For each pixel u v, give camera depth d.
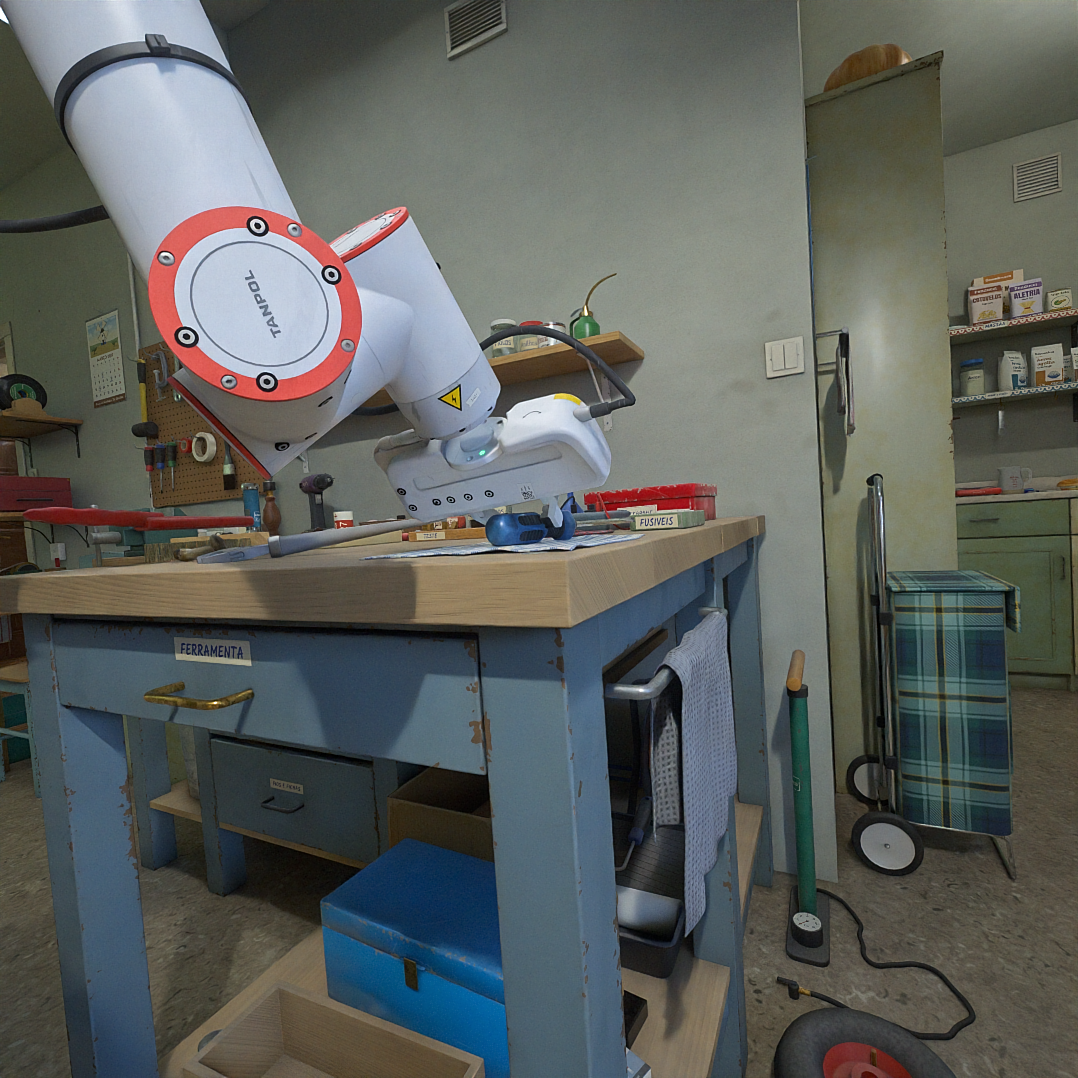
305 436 0.344
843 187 1.620
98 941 0.672
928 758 1.302
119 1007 0.688
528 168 1.553
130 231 0.236
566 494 1.569
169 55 0.224
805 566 1.312
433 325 0.380
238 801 1.375
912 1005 0.996
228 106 0.241
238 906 1.389
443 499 0.514
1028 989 1.012
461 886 0.865
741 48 1.297
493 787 0.384
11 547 4.936
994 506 2.506
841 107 1.609
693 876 0.493
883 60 1.606
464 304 1.674
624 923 0.937
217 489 2.207
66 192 2.575
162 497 2.371
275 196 0.251
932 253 1.538
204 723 0.525
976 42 2.126
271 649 0.476
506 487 0.491
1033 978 1.034
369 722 0.432
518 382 1.600
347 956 0.827
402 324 0.367
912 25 2.030
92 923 0.667
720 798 0.615
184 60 0.230
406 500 0.523
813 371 1.277
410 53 1.698
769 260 1.301
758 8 1.276
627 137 1.427
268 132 1.983
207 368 0.225
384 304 0.357
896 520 1.618
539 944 0.376
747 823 1.251
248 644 0.489
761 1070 0.899
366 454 1.884
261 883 1.475
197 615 0.469
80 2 0.214
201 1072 0.627
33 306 2.773
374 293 0.354
